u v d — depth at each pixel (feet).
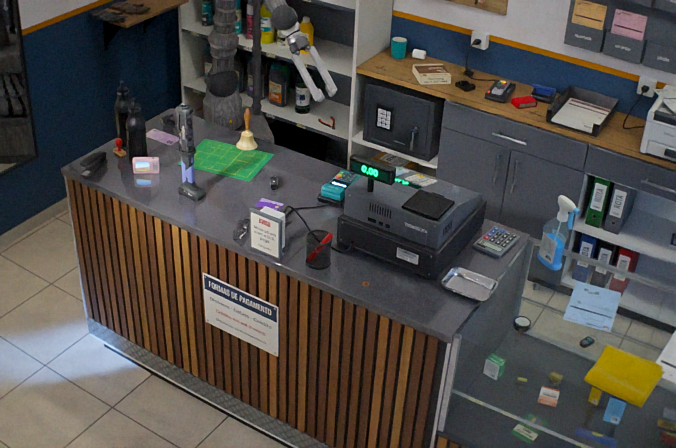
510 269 9.024
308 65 13.987
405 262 8.636
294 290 8.768
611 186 12.344
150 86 15.798
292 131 16.165
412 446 8.879
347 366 8.830
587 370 9.359
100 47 14.311
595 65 12.465
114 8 14.044
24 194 13.794
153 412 10.770
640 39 11.831
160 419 10.673
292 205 9.655
